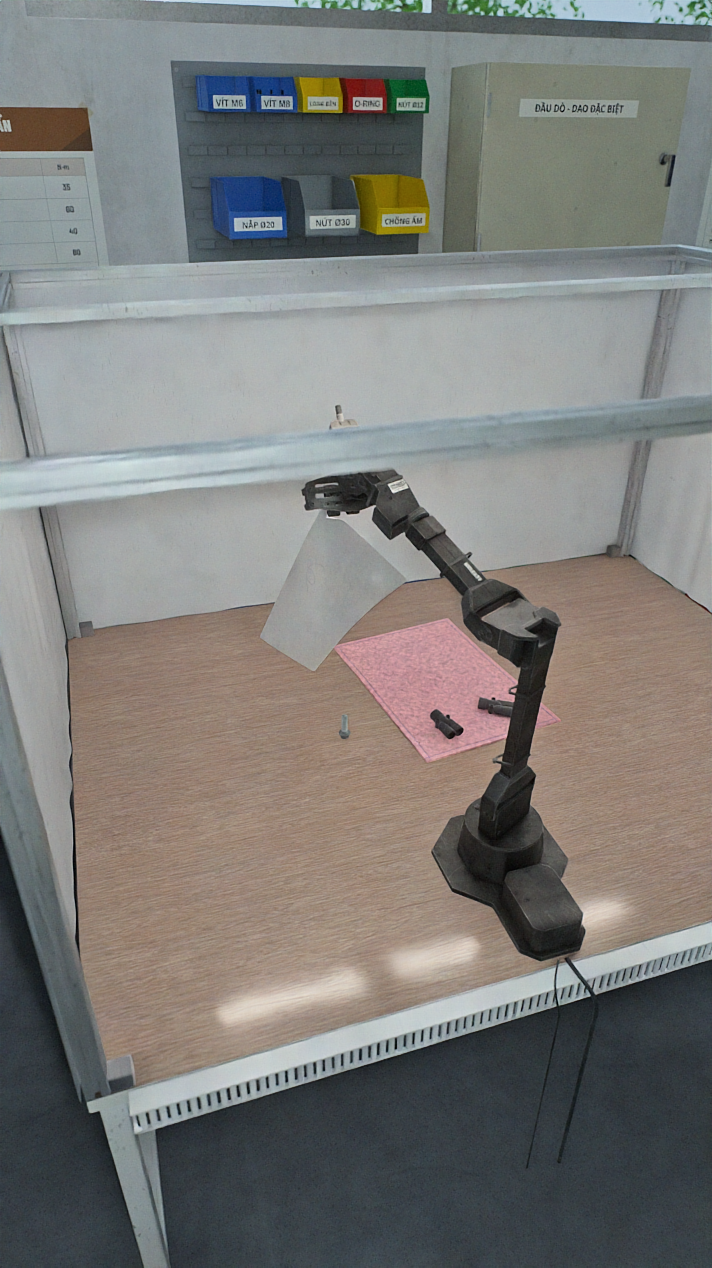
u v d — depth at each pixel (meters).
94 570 1.902
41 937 0.850
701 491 2.007
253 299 1.173
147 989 1.137
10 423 1.459
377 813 1.433
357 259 1.702
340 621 1.631
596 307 1.954
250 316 1.729
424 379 1.915
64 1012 0.915
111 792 1.479
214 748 1.586
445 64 2.290
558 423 0.732
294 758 1.560
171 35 2.065
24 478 0.617
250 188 2.271
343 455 0.693
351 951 1.190
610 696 1.734
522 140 2.223
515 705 1.162
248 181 2.260
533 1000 1.142
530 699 1.134
